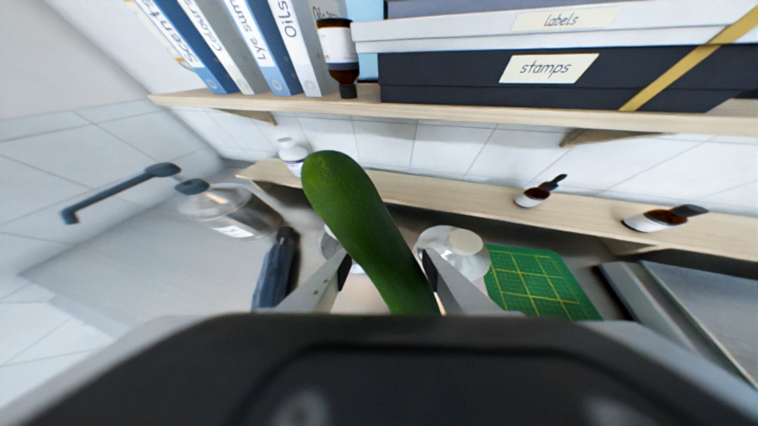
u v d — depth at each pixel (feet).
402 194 1.256
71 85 1.130
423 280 0.347
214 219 0.964
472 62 0.468
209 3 0.604
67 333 1.360
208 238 1.316
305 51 0.614
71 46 1.098
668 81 0.414
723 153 0.833
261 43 0.625
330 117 1.212
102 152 1.299
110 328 1.021
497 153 1.137
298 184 1.380
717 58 0.369
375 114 0.655
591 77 0.440
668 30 0.346
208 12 0.606
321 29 0.507
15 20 0.943
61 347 1.350
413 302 0.317
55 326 1.301
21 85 0.996
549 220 1.037
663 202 1.153
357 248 0.328
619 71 0.419
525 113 0.527
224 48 0.675
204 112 1.489
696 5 0.313
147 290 1.025
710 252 0.882
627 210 1.089
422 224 1.385
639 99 0.455
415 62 0.497
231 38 0.688
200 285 1.042
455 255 0.673
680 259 1.115
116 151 1.356
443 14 0.427
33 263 1.160
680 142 0.837
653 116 0.459
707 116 0.437
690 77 0.402
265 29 0.603
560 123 0.528
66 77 1.108
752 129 0.434
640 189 1.111
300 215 1.490
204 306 0.953
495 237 1.274
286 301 0.230
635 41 0.369
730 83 0.396
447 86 0.533
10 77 0.966
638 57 0.393
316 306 0.223
